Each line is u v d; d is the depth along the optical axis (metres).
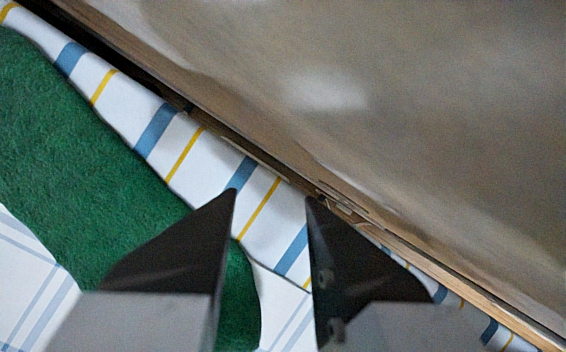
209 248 0.063
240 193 0.163
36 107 0.135
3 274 0.151
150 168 0.152
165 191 0.152
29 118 0.135
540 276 0.109
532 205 0.053
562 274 0.086
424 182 0.086
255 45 0.066
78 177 0.141
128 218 0.147
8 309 0.154
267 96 0.114
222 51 0.091
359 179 0.178
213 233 0.069
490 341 0.203
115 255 0.147
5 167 0.136
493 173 0.050
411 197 0.123
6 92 0.133
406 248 1.156
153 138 0.152
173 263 0.056
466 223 0.103
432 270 1.187
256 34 0.059
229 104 0.260
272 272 0.172
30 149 0.136
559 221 0.052
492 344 0.204
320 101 0.075
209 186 0.160
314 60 0.053
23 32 0.137
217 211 0.082
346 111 0.069
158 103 0.151
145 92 0.149
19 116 0.134
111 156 0.143
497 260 0.137
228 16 0.059
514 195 0.054
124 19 0.165
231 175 0.161
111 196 0.145
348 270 0.064
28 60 0.132
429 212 0.130
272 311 0.174
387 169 0.101
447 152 0.054
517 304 0.366
